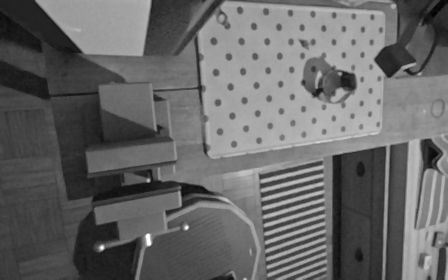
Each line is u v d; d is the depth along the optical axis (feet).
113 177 0.943
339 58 1.530
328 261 5.716
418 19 0.711
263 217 4.953
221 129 1.323
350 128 1.626
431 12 0.706
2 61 3.285
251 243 3.917
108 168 0.770
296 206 5.199
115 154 0.772
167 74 1.206
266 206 4.944
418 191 4.260
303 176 5.170
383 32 1.625
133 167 0.798
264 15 1.329
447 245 4.660
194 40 1.230
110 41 0.862
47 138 3.560
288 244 5.246
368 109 1.660
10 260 3.583
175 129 1.251
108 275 4.077
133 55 1.114
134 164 0.794
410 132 1.842
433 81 1.861
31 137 3.494
